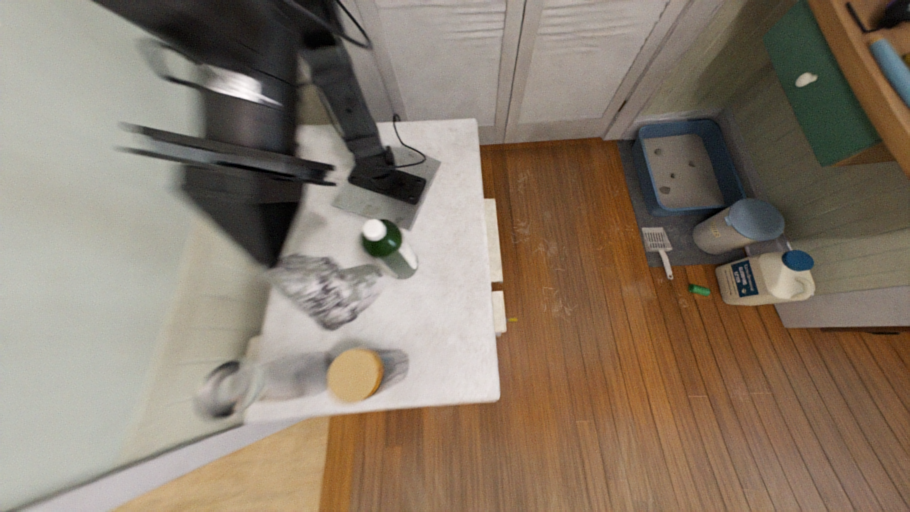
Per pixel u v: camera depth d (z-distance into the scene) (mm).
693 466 1321
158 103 583
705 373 1428
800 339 1475
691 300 1530
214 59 197
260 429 749
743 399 1397
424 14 1125
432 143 836
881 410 1395
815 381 1422
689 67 1424
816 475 1322
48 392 436
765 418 1377
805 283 1251
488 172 1775
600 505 1279
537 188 1737
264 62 229
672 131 1741
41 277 431
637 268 1583
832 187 1293
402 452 1338
